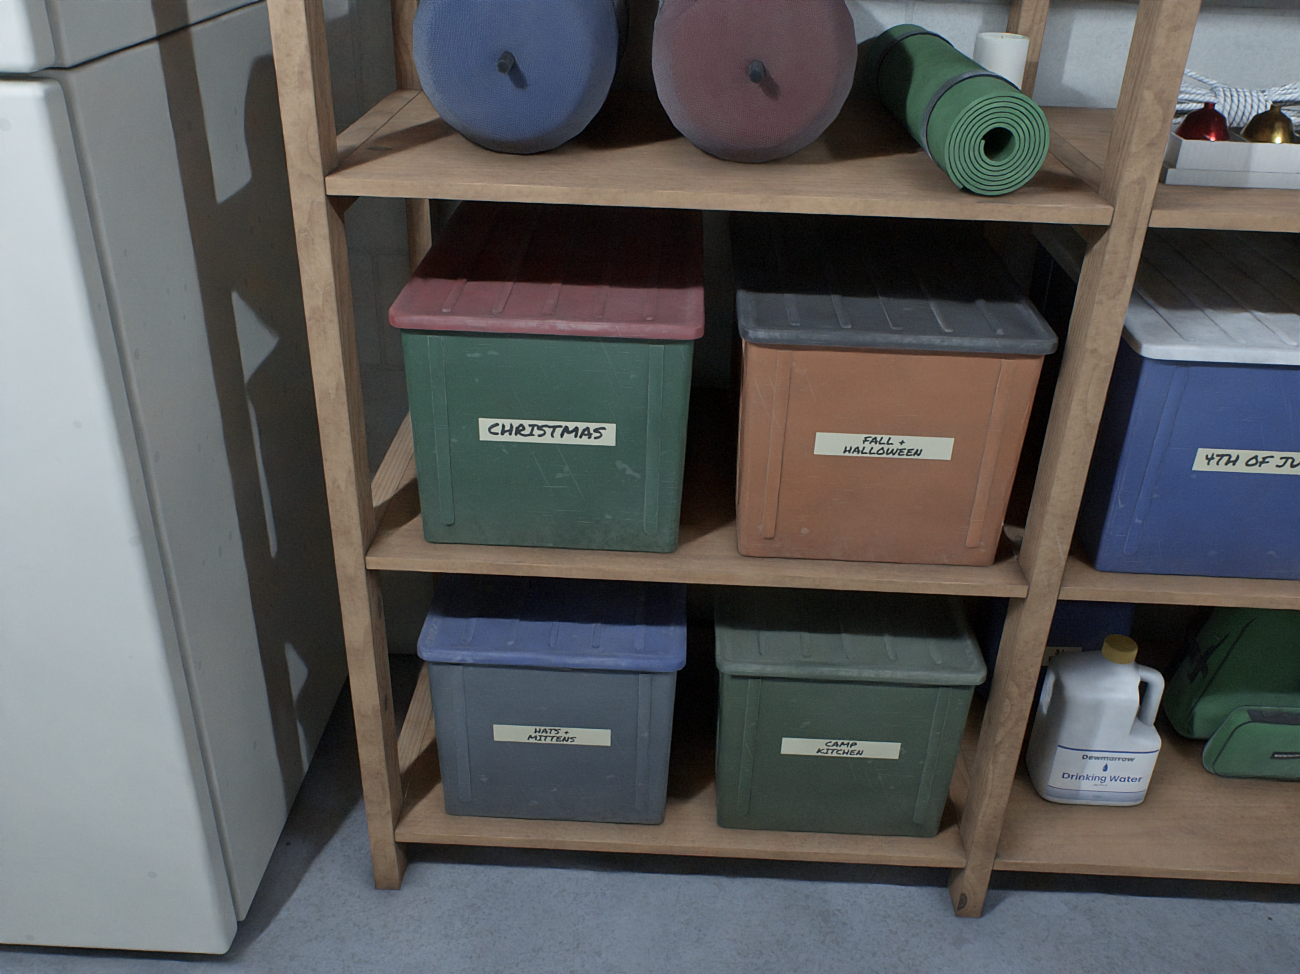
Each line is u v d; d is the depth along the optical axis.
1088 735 1.731
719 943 1.700
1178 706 1.903
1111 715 1.711
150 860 1.518
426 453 1.440
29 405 1.199
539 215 1.714
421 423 1.418
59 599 1.318
